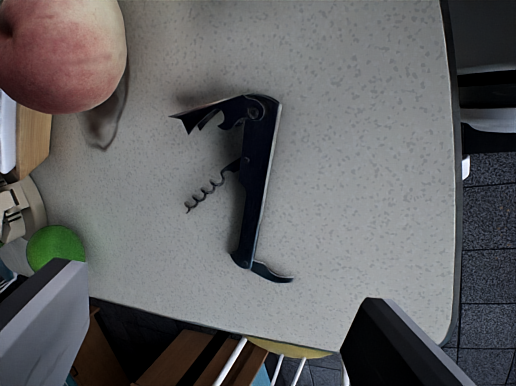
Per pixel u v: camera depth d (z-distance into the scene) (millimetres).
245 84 152
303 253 173
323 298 178
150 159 204
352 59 125
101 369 2027
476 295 833
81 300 60
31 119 216
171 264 236
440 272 139
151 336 1854
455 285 138
